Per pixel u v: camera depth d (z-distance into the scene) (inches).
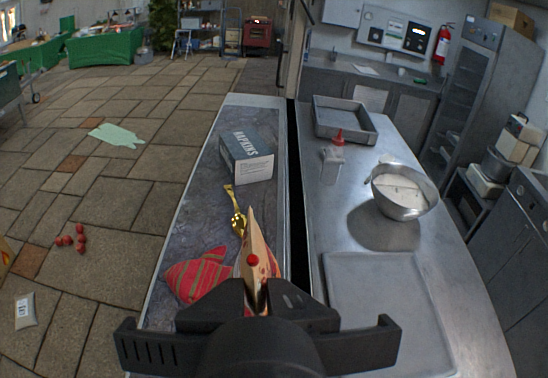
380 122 61.55
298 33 47.63
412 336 23.02
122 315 54.35
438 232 35.31
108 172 92.61
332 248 31.66
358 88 99.02
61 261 61.15
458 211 91.01
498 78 67.72
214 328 5.15
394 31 94.67
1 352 35.92
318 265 29.62
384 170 39.85
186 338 4.76
